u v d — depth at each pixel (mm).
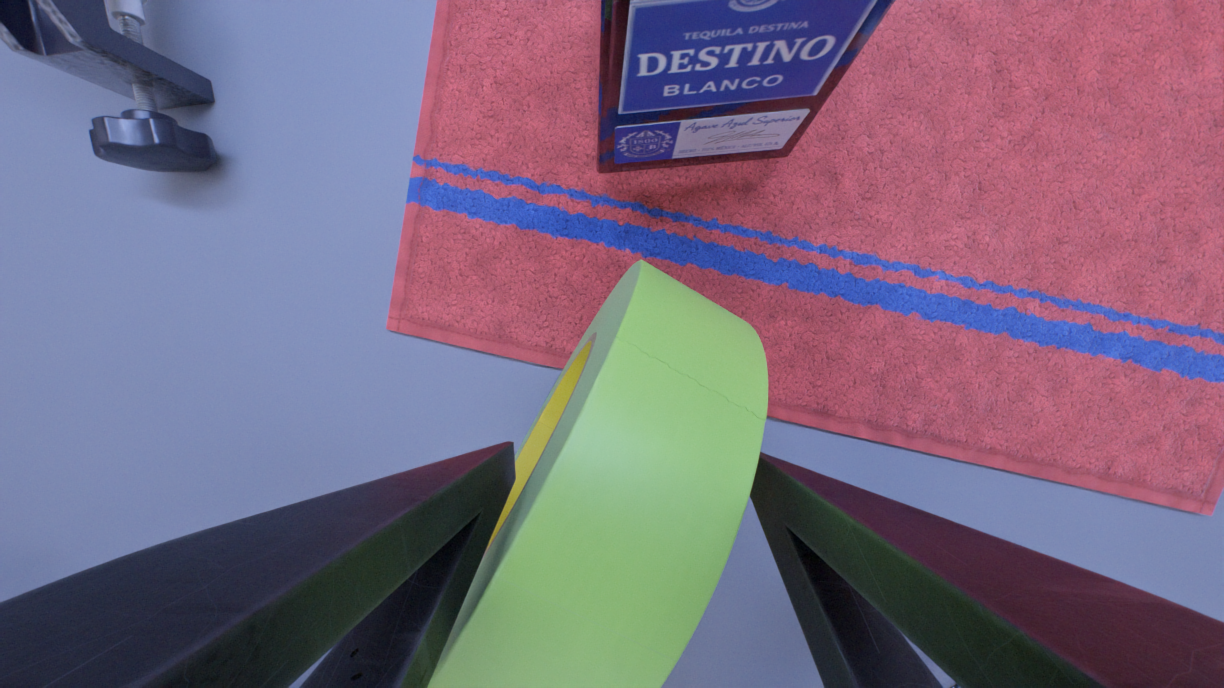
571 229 195
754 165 189
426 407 212
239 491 221
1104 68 179
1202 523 204
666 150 165
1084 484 200
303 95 197
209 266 208
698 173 190
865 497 70
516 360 208
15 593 234
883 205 189
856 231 190
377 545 53
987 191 186
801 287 194
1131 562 207
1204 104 179
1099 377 194
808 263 193
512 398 210
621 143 156
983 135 184
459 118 191
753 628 219
